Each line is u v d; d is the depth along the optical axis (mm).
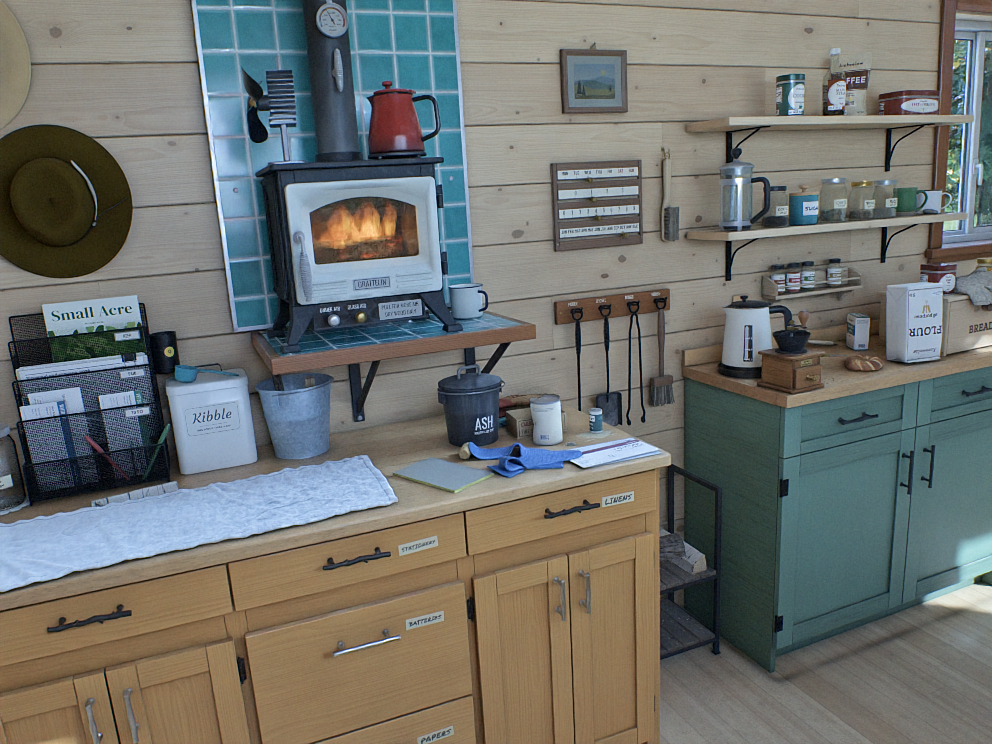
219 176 1831
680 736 2075
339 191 1607
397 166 1669
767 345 2295
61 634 1332
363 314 1672
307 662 1524
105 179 1755
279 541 1442
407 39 1941
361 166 1636
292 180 1590
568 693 1796
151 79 1767
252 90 1524
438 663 1642
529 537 1671
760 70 2415
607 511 1739
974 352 2442
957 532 2528
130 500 1641
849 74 2435
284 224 1601
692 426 2517
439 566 1620
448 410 1898
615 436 1911
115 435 1752
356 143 1779
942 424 2380
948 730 2016
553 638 1748
